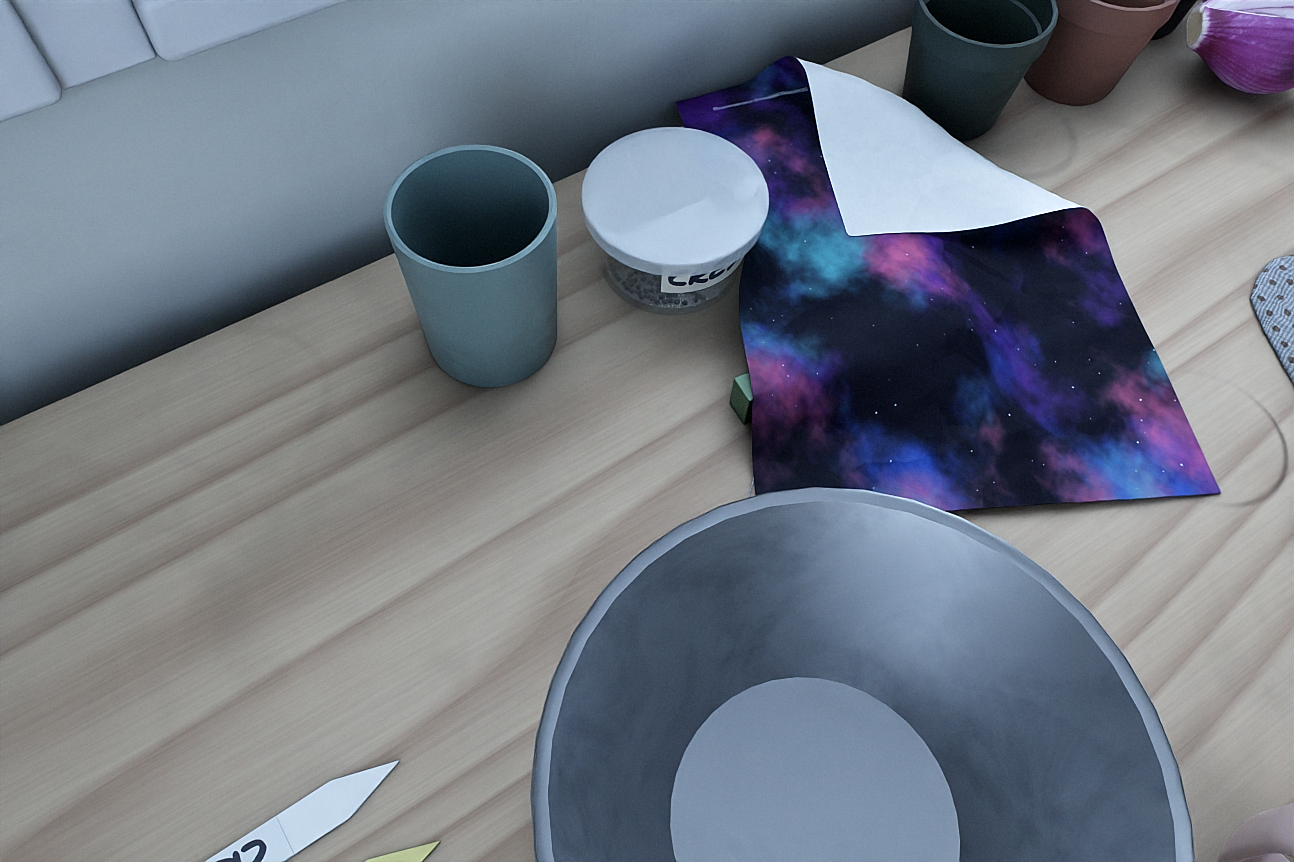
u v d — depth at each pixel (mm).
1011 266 506
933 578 354
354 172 490
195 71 403
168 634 397
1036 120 564
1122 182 540
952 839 363
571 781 308
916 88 538
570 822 301
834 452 444
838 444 445
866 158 521
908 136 521
